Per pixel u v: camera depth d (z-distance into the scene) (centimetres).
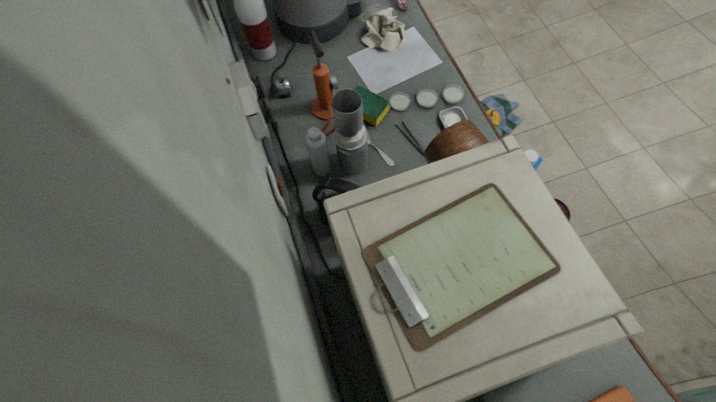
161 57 30.8
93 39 19.5
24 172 11.5
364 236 64.7
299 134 117.2
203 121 37.8
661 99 224.6
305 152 114.6
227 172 40.6
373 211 66.5
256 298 33.9
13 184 11.0
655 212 198.3
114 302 13.2
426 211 66.1
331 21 127.0
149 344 14.5
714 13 245.1
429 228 64.3
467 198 66.4
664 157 210.2
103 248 13.7
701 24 242.9
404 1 133.4
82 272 12.2
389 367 56.5
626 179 206.0
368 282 61.6
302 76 126.2
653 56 236.6
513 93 231.4
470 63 242.0
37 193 11.6
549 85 232.5
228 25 123.6
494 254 62.1
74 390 10.6
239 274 30.8
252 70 127.9
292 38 131.3
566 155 213.2
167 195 21.3
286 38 133.0
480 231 63.7
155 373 14.3
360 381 89.2
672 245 191.4
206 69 52.0
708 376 170.3
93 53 18.8
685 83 227.8
